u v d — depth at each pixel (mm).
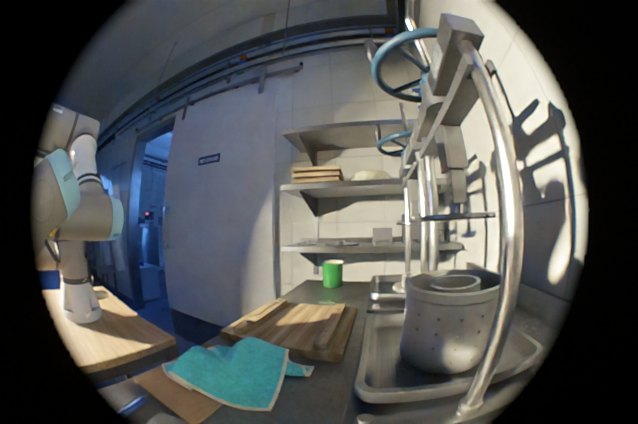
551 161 237
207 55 1897
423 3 655
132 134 2227
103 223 185
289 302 637
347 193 1215
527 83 246
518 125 351
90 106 2311
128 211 2067
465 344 190
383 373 239
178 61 2092
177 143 1769
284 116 1513
